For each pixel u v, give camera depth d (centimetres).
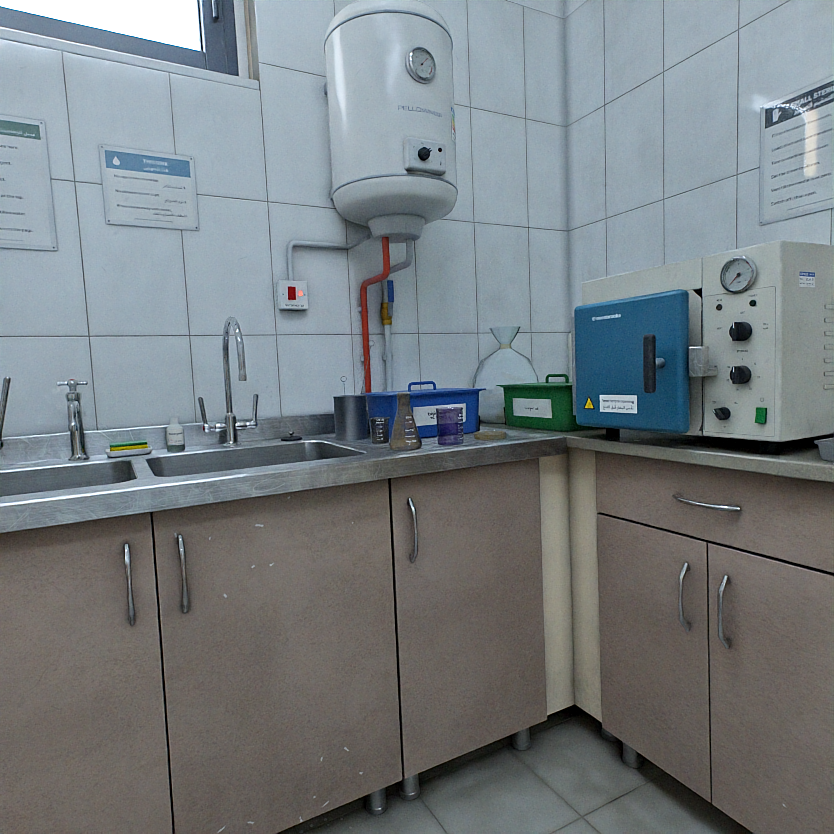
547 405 168.9
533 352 227.4
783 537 111.1
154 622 112.7
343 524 130.3
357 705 134.1
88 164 154.2
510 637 154.4
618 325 132.8
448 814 141.5
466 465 140.6
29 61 147.4
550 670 163.8
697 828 134.8
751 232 168.7
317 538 127.6
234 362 173.9
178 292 165.8
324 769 130.9
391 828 138.1
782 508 110.9
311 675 128.4
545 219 227.2
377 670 136.1
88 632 107.5
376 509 134.0
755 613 117.2
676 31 185.3
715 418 120.0
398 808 144.1
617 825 136.3
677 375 120.4
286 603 125.0
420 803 145.4
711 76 176.2
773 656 114.7
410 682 140.5
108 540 108.3
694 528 127.8
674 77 187.0
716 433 120.1
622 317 131.7
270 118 175.8
